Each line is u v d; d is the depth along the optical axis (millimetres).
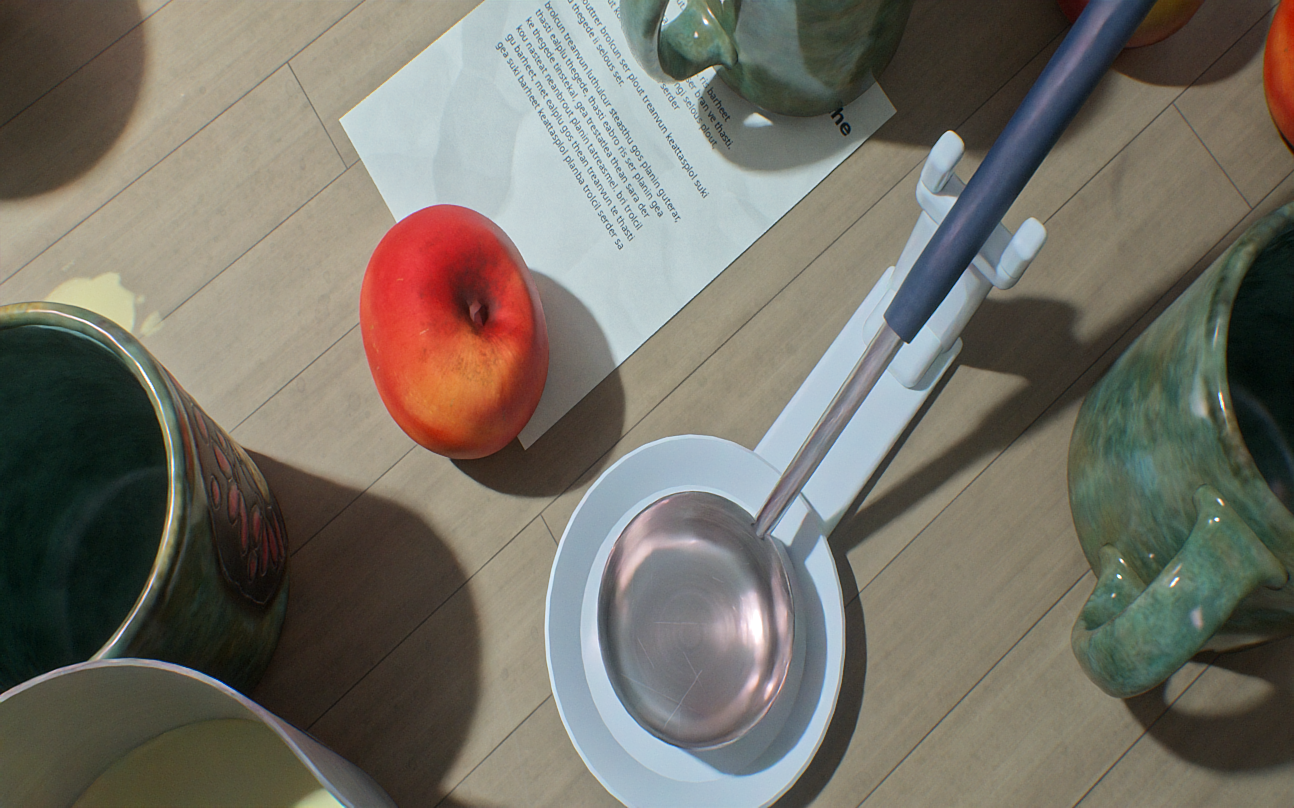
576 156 459
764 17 411
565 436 436
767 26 414
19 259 447
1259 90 470
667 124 463
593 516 418
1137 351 386
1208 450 331
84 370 358
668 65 420
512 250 400
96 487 417
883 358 376
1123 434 380
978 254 376
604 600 398
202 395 437
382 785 408
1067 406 441
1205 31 475
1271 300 392
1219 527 331
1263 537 325
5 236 449
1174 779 412
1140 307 450
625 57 469
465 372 380
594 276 449
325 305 445
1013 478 434
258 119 461
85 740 311
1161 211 458
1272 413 429
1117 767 413
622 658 410
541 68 467
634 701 405
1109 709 417
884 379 436
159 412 320
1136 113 467
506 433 399
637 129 462
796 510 418
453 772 409
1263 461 427
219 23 470
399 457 433
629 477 421
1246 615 364
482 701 414
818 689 406
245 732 338
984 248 374
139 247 449
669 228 453
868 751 413
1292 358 411
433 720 413
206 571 334
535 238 452
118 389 372
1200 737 415
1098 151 463
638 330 444
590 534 418
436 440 395
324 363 440
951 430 438
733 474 424
